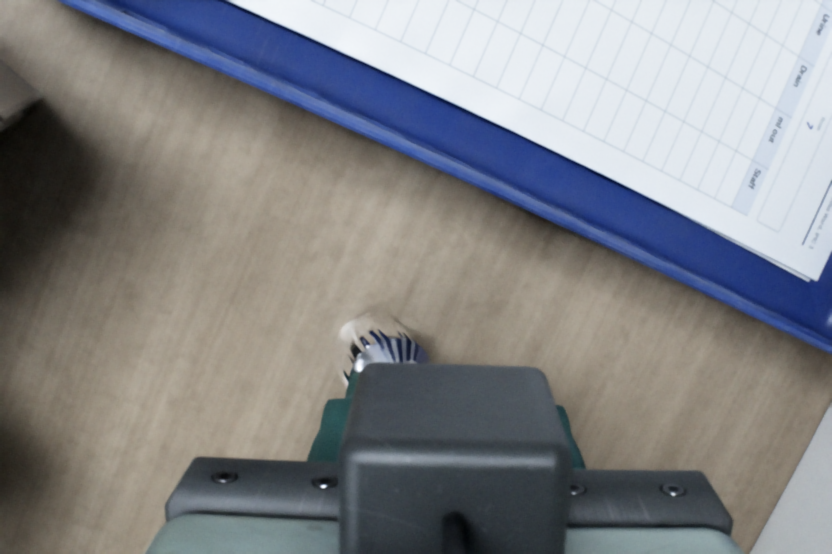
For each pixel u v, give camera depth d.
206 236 0.273
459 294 0.305
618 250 0.244
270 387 0.293
